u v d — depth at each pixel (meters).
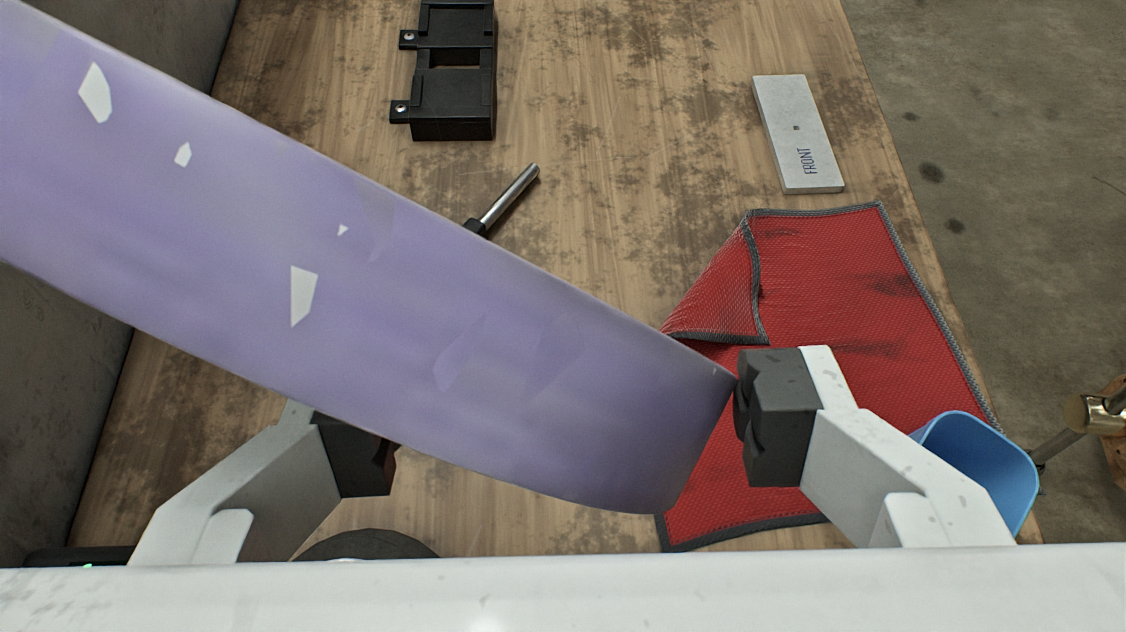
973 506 0.097
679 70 0.721
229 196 0.078
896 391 0.537
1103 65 2.121
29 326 0.447
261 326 0.079
